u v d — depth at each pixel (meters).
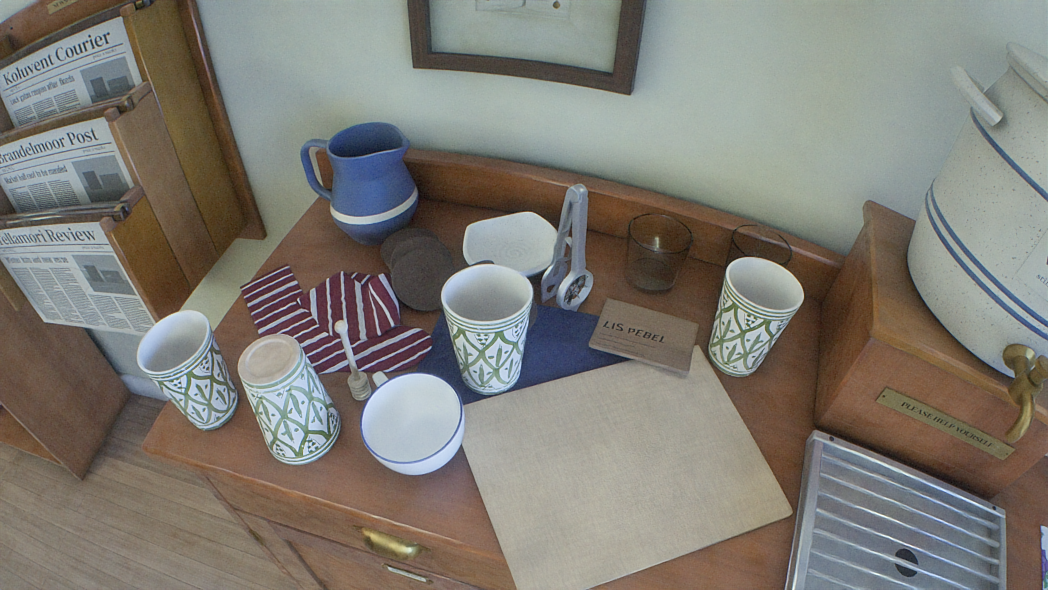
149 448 0.615
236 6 0.497
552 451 0.612
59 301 0.850
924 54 0.379
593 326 0.674
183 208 0.735
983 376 0.462
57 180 0.647
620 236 0.730
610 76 0.540
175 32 0.502
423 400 0.608
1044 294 0.353
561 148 0.674
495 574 0.703
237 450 0.614
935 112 0.438
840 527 0.600
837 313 0.631
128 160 0.582
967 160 0.348
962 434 0.552
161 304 0.788
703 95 0.544
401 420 0.612
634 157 0.657
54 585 1.457
